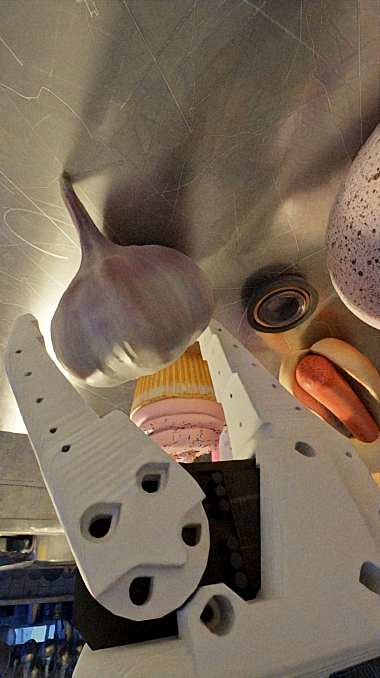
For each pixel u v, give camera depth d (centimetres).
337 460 5.7
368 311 7.3
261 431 7.1
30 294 11.8
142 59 6.1
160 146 7.6
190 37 5.9
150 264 7.3
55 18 5.5
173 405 13.4
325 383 12.0
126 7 5.4
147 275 7.0
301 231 10.0
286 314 13.0
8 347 7.5
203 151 7.8
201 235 10.0
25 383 6.6
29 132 7.2
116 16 5.5
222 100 6.8
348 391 14.0
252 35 5.8
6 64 6.0
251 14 5.6
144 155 7.8
